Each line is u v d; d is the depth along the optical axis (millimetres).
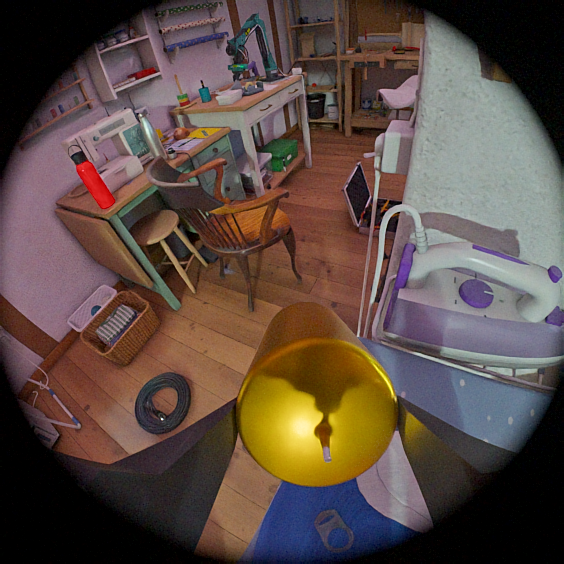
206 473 80
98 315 1410
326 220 1988
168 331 1494
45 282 1316
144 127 1189
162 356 1385
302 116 2254
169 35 1473
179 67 1698
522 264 236
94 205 1115
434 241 371
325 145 2954
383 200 1967
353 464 97
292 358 99
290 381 97
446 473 65
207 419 92
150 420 1119
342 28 2588
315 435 94
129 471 53
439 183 310
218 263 1833
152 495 55
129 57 1364
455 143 269
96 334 1418
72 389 1303
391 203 1964
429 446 76
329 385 95
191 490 71
